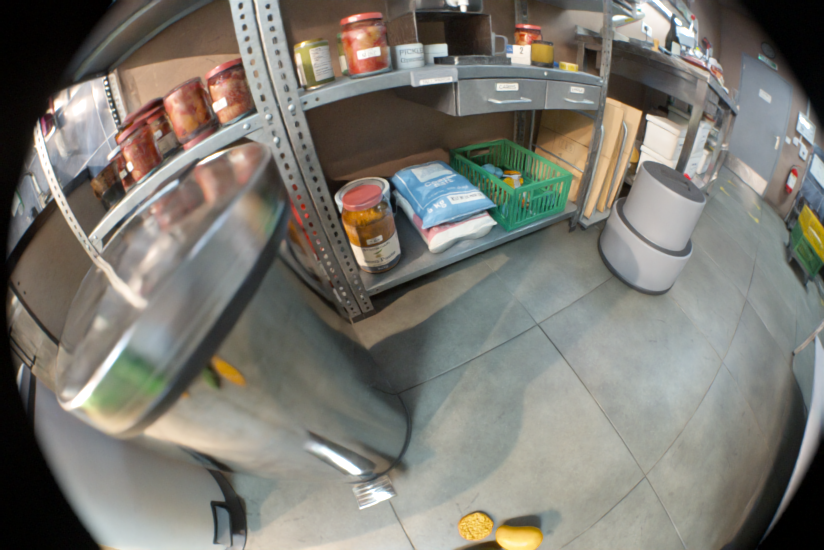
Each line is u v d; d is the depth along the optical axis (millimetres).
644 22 693
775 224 1060
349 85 383
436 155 1053
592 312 786
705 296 740
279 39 260
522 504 457
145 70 267
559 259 953
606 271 892
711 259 868
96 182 204
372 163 963
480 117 994
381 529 441
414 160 1030
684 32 619
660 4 472
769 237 935
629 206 763
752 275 746
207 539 268
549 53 472
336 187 967
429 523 450
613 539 322
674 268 678
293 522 435
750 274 754
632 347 680
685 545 191
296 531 417
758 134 1060
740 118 1254
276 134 388
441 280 935
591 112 782
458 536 421
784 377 330
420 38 662
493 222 859
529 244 1018
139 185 297
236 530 372
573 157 972
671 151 776
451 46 659
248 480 501
